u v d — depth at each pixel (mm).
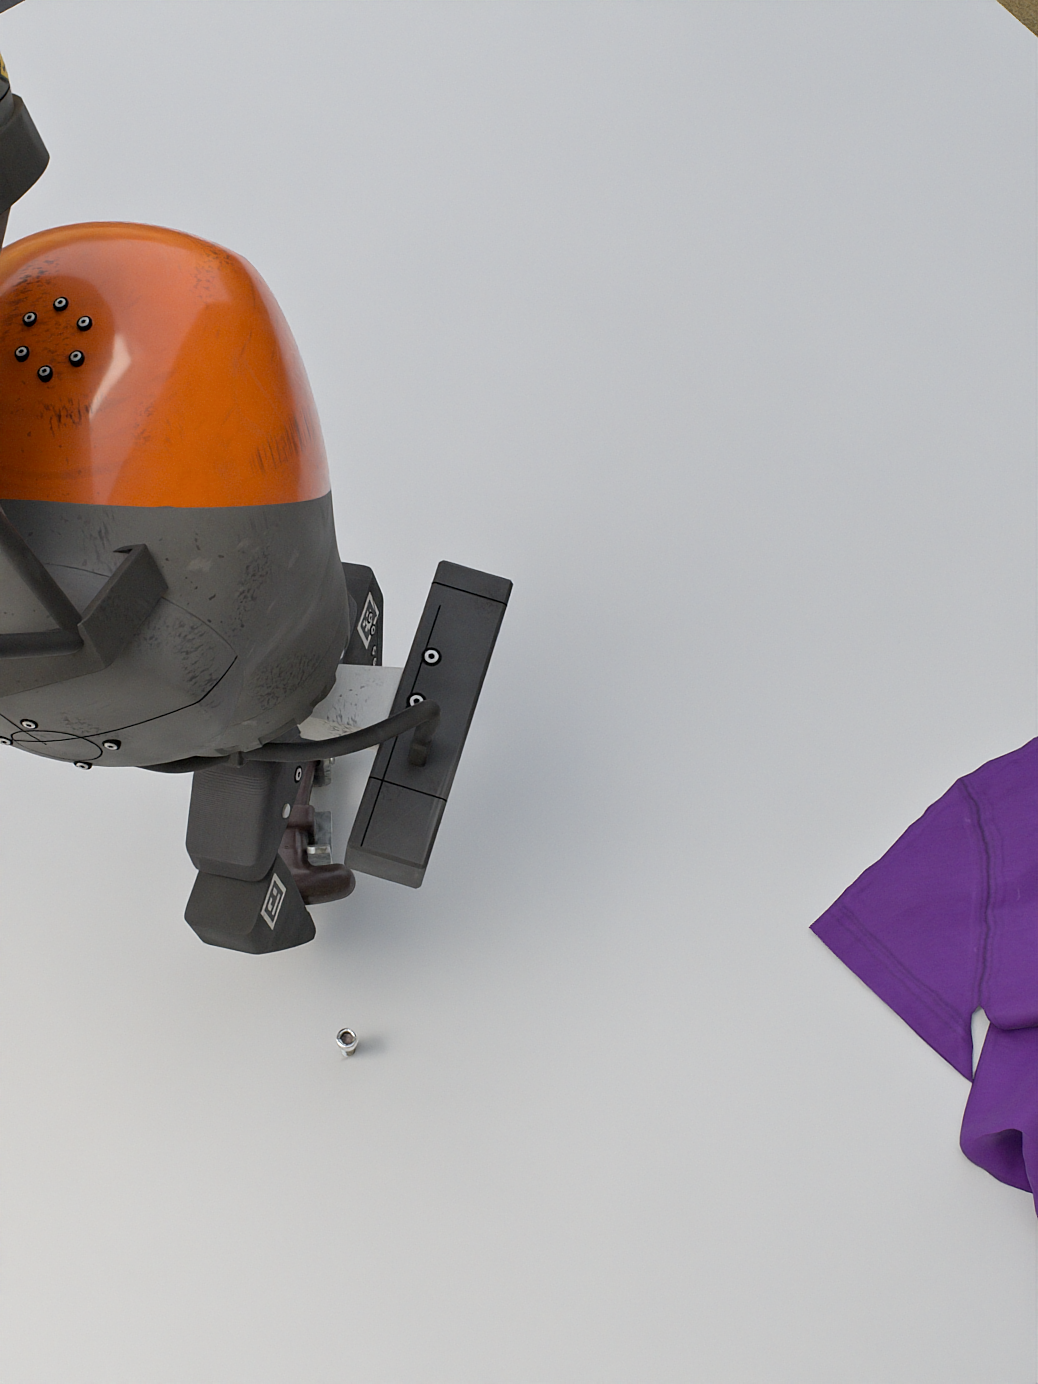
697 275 1079
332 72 1134
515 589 1004
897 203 1101
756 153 1114
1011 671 988
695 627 996
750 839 953
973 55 1147
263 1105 901
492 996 922
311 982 924
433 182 1102
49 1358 855
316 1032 915
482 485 1027
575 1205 884
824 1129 898
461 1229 880
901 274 1082
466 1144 895
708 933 934
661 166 1109
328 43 1143
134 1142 894
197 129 1117
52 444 614
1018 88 1138
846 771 967
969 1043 911
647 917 937
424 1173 890
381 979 925
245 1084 905
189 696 627
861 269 1083
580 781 964
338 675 797
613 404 1046
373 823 761
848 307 1073
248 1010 918
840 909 936
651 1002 921
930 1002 919
